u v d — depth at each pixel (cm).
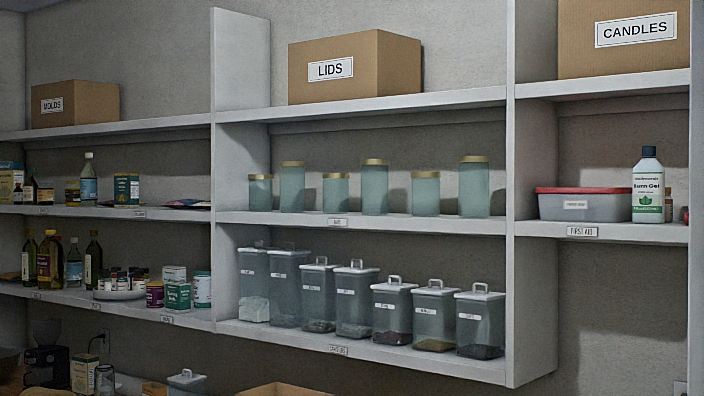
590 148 201.3
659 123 189.9
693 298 62.2
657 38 166.5
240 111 248.0
